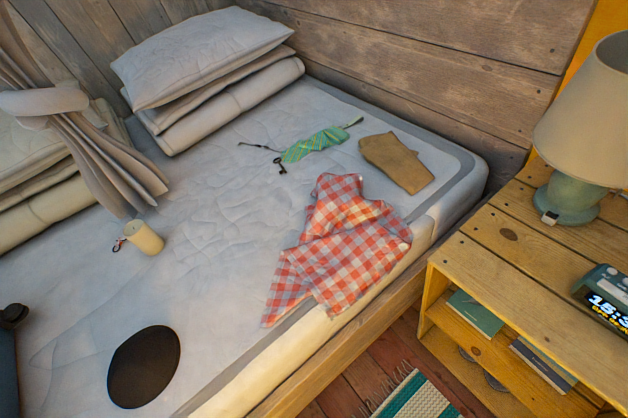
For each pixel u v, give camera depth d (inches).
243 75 46.27
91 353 27.87
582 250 22.92
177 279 31.27
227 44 41.91
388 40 35.18
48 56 48.35
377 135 37.72
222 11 50.30
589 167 18.25
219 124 45.79
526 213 25.73
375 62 39.07
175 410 23.38
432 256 25.02
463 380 37.29
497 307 21.61
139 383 23.77
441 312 32.74
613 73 15.74
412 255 31.53
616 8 22.21
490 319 30.66
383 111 41.98
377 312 30.21
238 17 45.97
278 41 44.24
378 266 28.11
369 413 38.60
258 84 47.03
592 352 18.94
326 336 28.89
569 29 21.65
